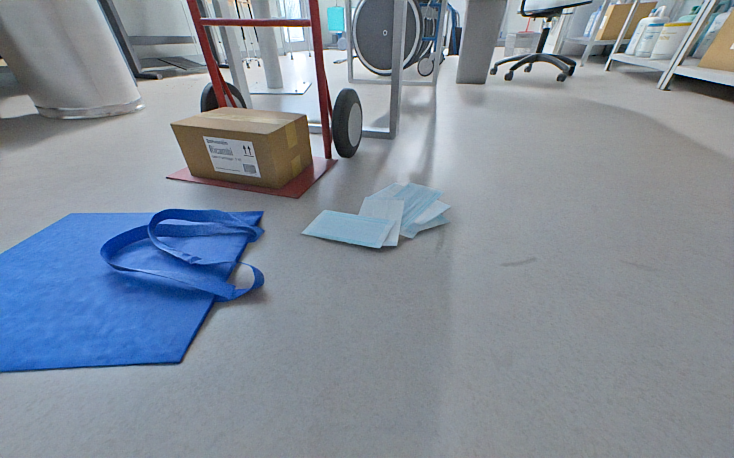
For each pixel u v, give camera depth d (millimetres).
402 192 698
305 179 792
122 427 307
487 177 813
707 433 304
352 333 395
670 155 927
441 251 542
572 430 303
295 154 787
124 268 456
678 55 1726
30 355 371
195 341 388
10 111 1394
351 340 386
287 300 444
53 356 369
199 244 543
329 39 5830
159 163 902
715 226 605
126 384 343
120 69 1360
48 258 512
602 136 1098
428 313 423
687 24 1851
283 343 384
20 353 373
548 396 329
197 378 347
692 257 526
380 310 428
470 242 565
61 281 465
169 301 432
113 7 2112
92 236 566
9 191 741
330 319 415
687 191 730
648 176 804
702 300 446
